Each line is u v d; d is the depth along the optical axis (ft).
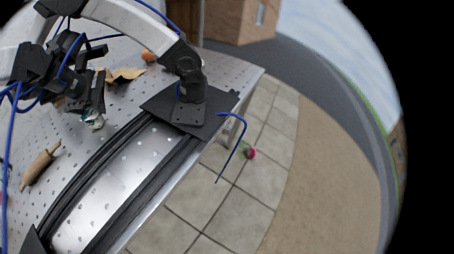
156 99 1.125
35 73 0.306
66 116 1.284
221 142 4.131
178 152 0.896
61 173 0.904
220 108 1.060
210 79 1.521
